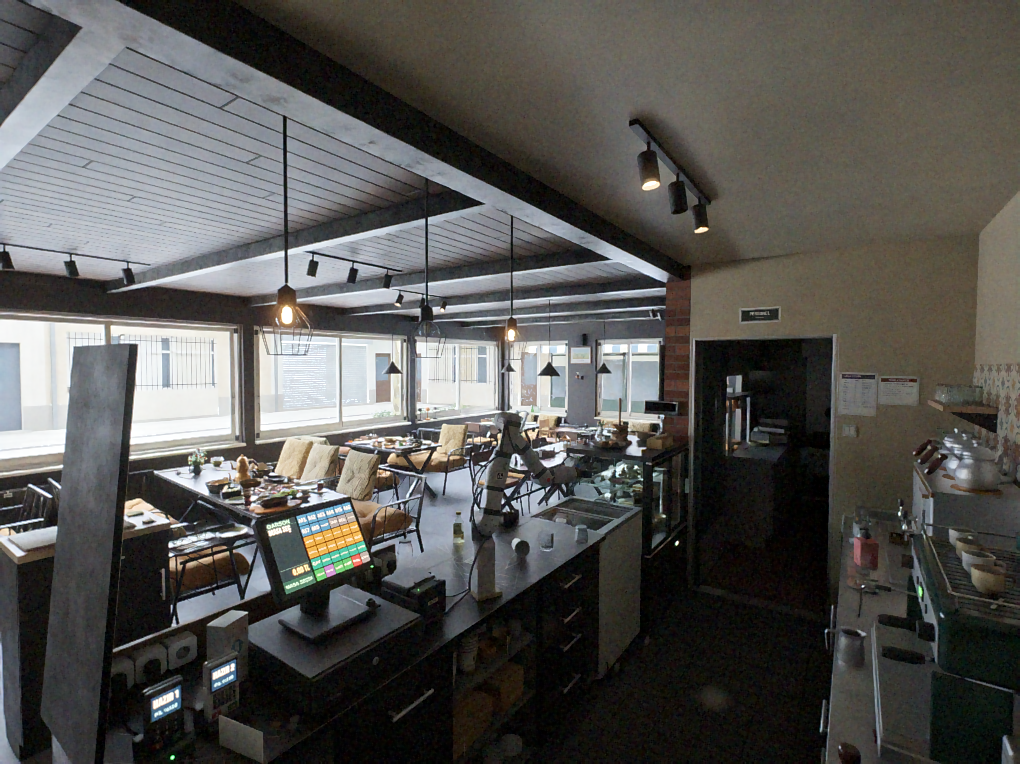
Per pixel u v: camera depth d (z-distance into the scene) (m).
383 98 1.469
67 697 1.205
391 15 1.162
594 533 2.770
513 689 2.166
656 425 8.735
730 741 2.441
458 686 1.879
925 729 1.148
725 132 1.737
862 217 2.723
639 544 3.305
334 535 1.669
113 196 2.419
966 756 1.050
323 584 1.559
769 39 1.241
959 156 1.927
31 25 1.194
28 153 1.928
